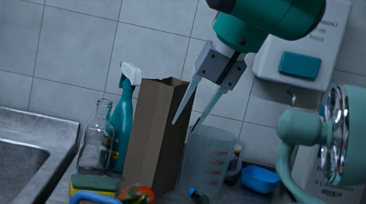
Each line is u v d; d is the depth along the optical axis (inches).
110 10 48.76
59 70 50.07
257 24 25.21
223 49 29.64
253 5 23.87
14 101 50.74
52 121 50.65
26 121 50.61
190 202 42.29
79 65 49.98
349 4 44.95
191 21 49.13
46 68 50.00
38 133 50.92
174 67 50.17
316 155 46.51
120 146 44.49
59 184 39.89
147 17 48.97
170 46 49.67
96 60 49.89
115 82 50.44
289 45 45.71
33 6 48.56
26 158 47.93
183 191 44.48
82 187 37.56
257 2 23.75
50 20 48.90
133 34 49.34
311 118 39.69
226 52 29.62
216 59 29.95
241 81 50.62
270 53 45.85
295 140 39.94
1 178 48.25
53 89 50.51
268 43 45.71
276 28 25.11
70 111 51.08
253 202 45.68
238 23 28.34
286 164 40.86
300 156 49.24
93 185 38.17
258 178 51.35
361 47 49.99
